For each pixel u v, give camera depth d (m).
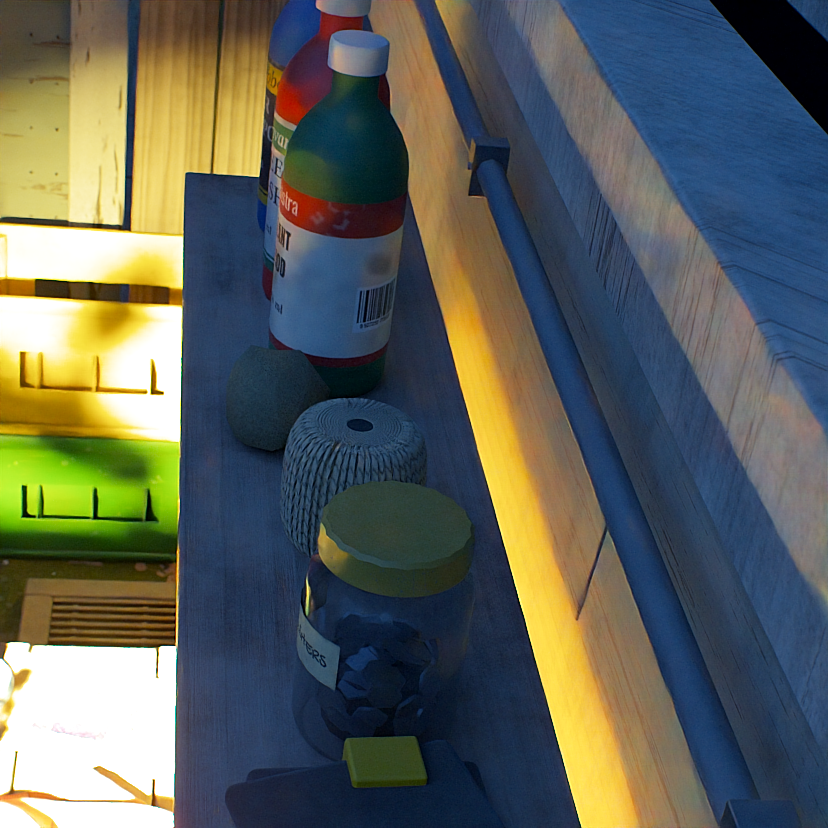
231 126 2.954
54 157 3.081
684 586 0.725
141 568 3.054
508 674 0.810
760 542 0.580
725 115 0.647
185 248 1.183
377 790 0.686
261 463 0.948
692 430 0.659
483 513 0.930
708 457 0.638
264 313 1.109
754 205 0.568
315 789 0.682
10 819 1.275
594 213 0.823
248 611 0.828
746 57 0.717
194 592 0.837
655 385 0.710
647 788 0.768
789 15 1.469
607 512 0.720
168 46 2.866
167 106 2.922
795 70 1.497
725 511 0.617
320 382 0.959
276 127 1.063
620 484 0.729
